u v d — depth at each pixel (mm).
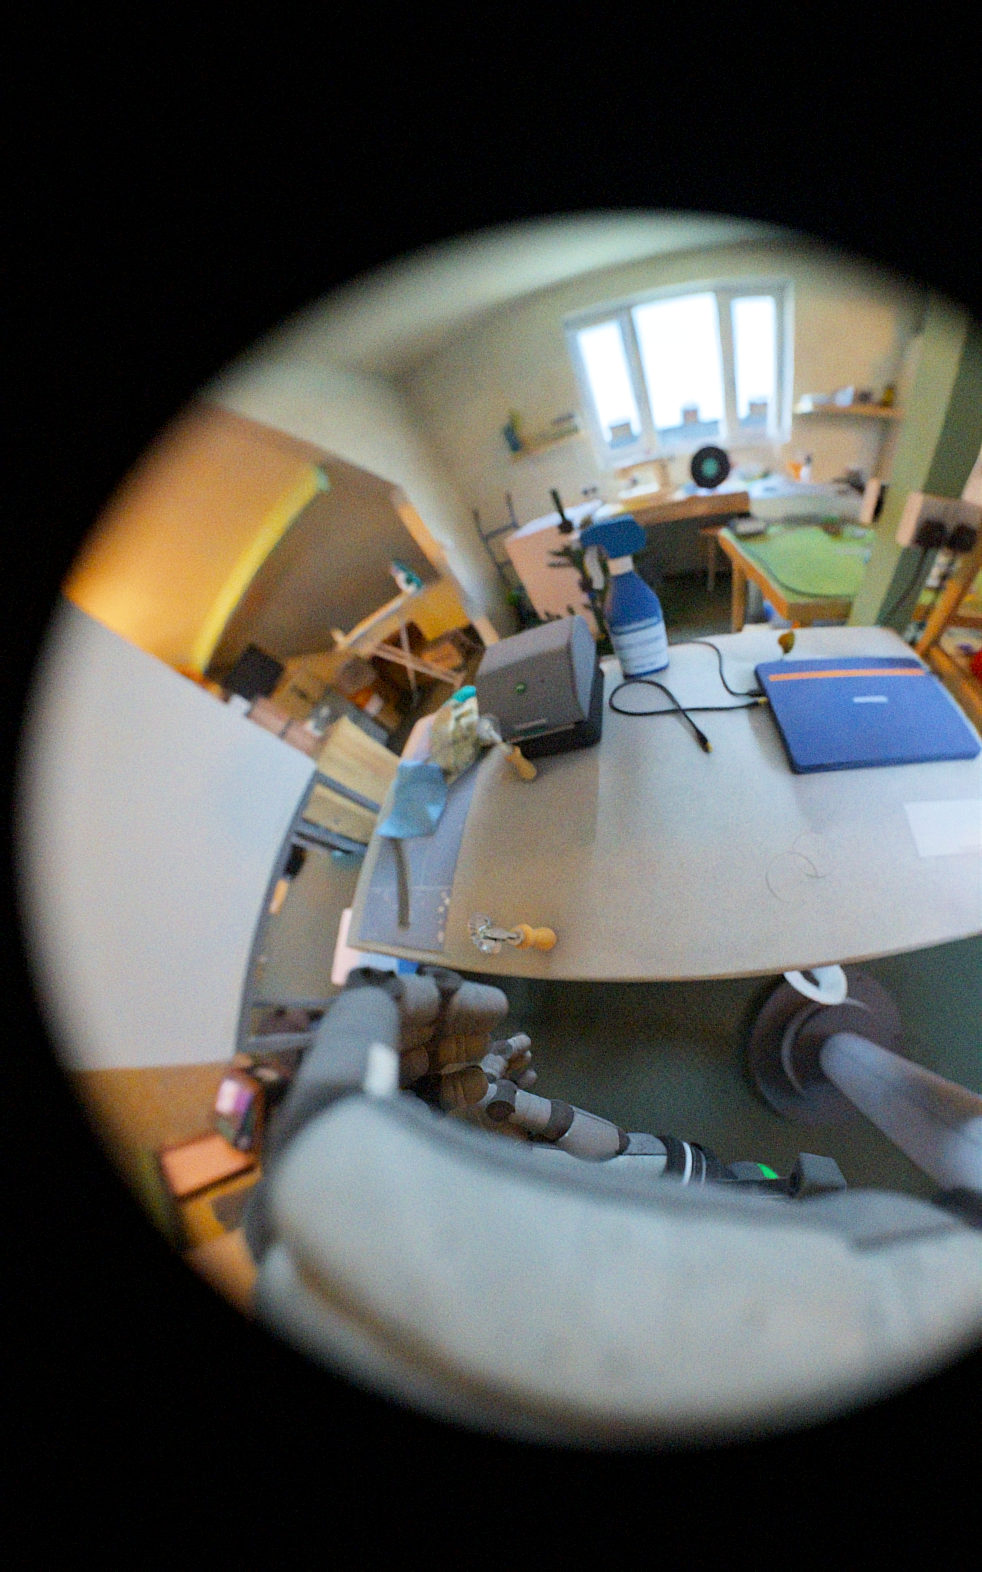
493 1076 135
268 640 1558
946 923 228
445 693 2190
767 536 764
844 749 320
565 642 341
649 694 465
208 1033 246
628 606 365
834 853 295
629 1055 849
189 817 291
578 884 354
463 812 454
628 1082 809
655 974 291
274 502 539
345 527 993
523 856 390
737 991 863
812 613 563
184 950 248
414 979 55
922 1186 406
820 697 361
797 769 335
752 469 1322
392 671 2246
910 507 236
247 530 561
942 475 180
